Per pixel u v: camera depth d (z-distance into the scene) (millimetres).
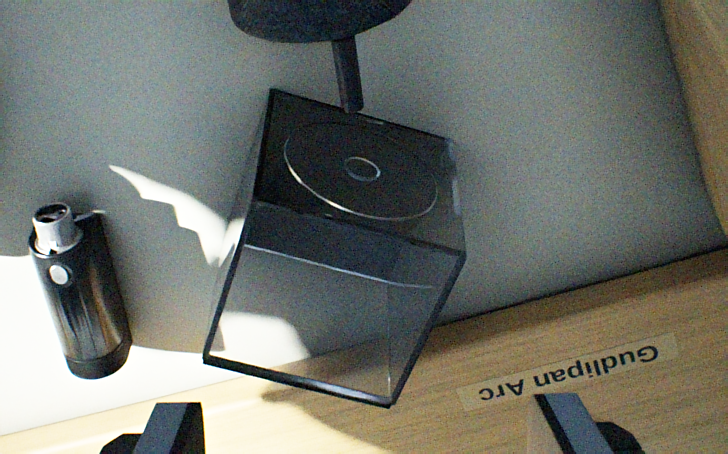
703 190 435
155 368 498
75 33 395
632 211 442
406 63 402
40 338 488
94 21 392
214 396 488
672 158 426
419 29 393
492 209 442
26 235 452
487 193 437
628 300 443
